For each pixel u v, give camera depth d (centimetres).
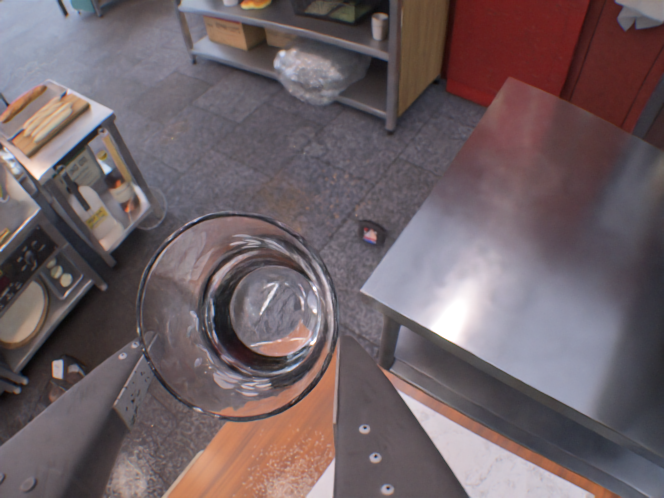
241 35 218.4
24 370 136.6
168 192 183.6
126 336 144.8
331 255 159.9
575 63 163.6
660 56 134.4
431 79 202.2
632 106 158.2
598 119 78.4
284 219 170.7
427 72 192.9
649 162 70.9
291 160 189.3
